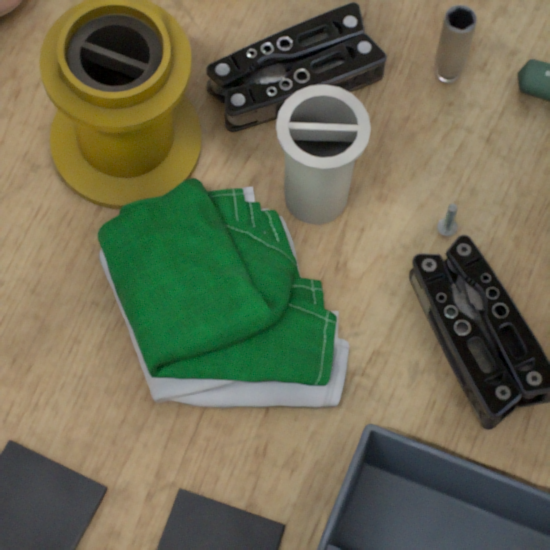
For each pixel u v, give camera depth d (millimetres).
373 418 891
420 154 958
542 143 963
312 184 888
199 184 915
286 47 964
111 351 903
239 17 994
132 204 919
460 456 883
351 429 888
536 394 877
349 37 962
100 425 886
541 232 939
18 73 974
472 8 1000
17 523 859
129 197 935
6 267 923
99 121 856
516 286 925
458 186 950
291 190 913
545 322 916
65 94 862
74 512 862
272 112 954
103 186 937
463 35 924
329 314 910
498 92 976
